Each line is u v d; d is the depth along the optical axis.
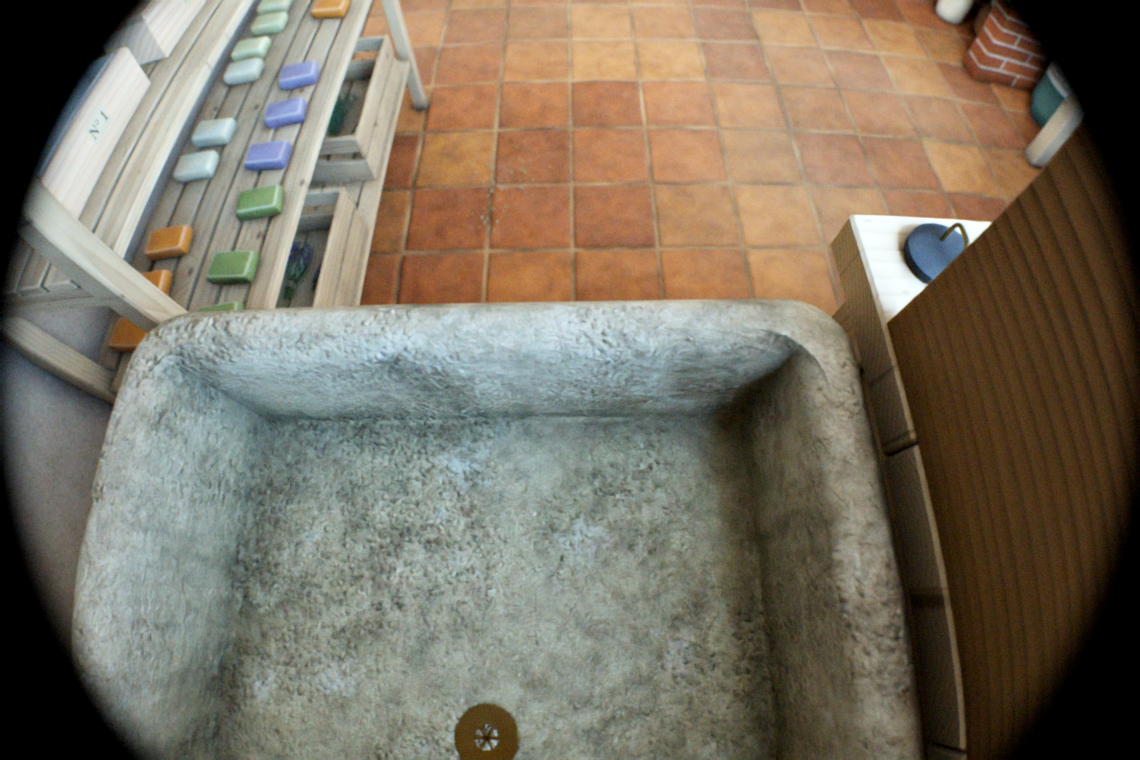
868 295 0.396
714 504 0.482
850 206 1.509
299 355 0.381
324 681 0.423
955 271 0.295
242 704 0.413
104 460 0.338
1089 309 0.199
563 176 1.556
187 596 0.384
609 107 1.677
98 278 0.464
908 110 1.697
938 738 0.289
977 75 1.770
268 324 0.380
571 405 0.483
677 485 0.489
